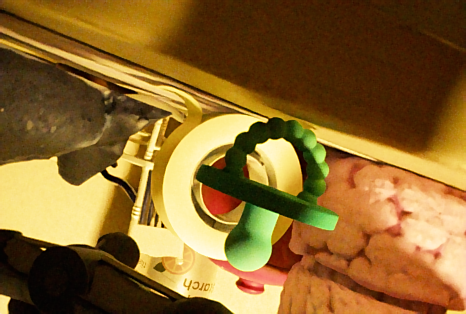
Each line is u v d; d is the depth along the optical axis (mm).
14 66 361
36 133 377
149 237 485
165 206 273
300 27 179
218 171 216
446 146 195
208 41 175
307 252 297
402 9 208
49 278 173
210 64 176
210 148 274
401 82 189
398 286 275
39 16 195
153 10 170
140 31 171
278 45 179
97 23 169
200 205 282
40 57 587
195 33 173
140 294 169
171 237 503
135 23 170
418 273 274
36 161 620
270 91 182
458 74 192
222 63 177
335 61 183
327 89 184
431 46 189
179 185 273
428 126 193
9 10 212
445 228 271
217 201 364
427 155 196
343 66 184
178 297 169
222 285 682
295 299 290
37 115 371
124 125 412
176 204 274
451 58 191
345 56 184
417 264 273
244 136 222
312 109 186
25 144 376
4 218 622
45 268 174
